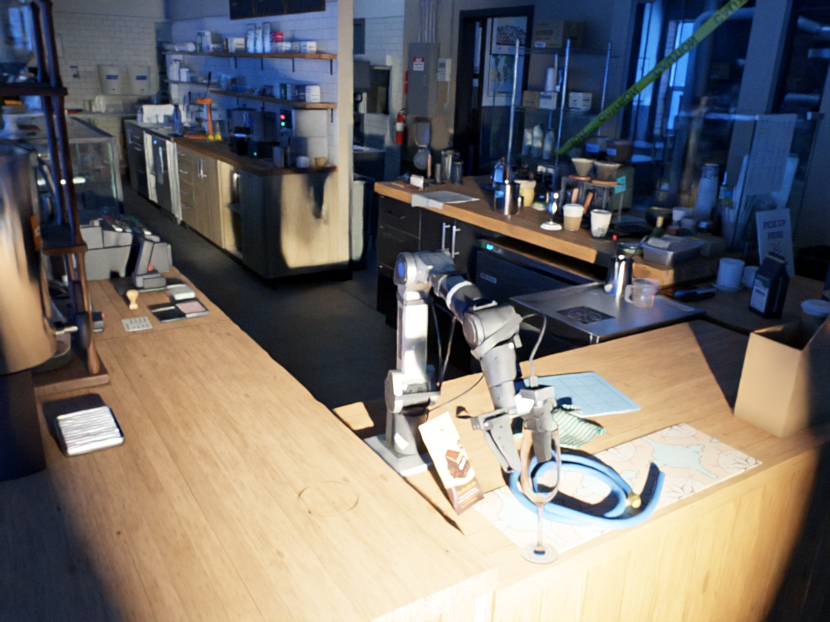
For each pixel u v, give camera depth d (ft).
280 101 17.721
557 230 10.553
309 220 17.377
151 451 4.468
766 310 7.745
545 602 3.887
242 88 20.429
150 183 26.021
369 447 4.821
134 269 8.004
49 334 4.151
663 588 4.560
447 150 14.545
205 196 20.473
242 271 18.936
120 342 6.150
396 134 26.719
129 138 27.058
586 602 4.113
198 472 4.258
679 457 4.910
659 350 6.812
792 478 5.113
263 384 5.443
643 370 6.342
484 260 11.038
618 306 8.094
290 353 13.723
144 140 25.525
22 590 3.280
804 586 5.843
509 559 3.842
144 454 4.432
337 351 13.892
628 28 17.528
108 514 3.842
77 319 4.324
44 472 4.207
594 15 18.346
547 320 7.579
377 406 5.510
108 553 3.541
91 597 3.251
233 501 3.990
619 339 7.058
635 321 7.624
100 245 7.762
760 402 5.325
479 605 3.560
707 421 5.447
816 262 12.015
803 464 5.097
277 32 17.968
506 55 28.440
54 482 4.112
